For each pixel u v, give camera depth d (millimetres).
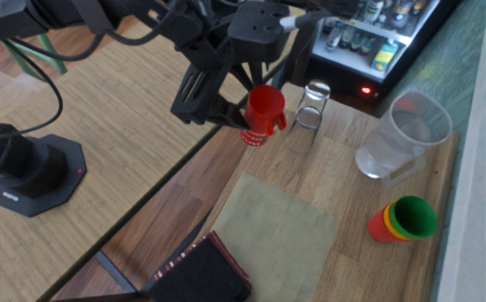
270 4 239
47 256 592
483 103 296
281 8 234
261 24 230
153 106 770
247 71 827
